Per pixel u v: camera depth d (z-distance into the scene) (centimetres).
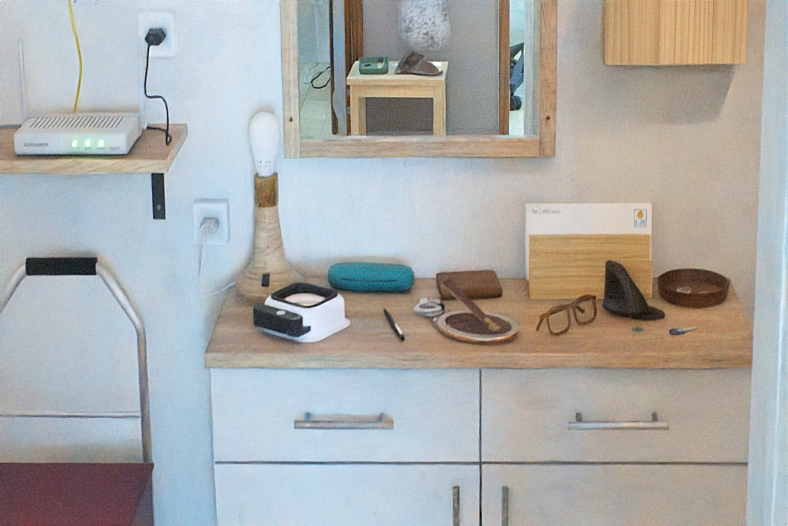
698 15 303.6
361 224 324.4
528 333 298.1
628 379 291.4
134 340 331.7
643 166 319.5
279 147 321.5
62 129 302.7
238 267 327.4
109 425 336.1
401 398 293.9
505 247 324.3
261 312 297.6
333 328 300.1
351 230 324.7
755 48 313.4
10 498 311.1
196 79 319.1
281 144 321.3
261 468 298.0
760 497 125.9
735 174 319.1
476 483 297.1
